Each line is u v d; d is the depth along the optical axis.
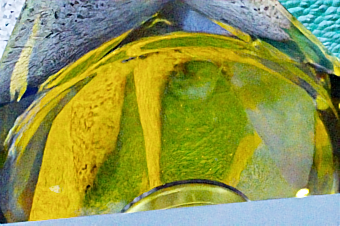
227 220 0.096
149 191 0.130
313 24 0.259
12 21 0.250
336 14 0.258
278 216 0.096
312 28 0.260
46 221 0.101
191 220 0.097
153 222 0.098
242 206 0.100
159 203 0.128
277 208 0.098
